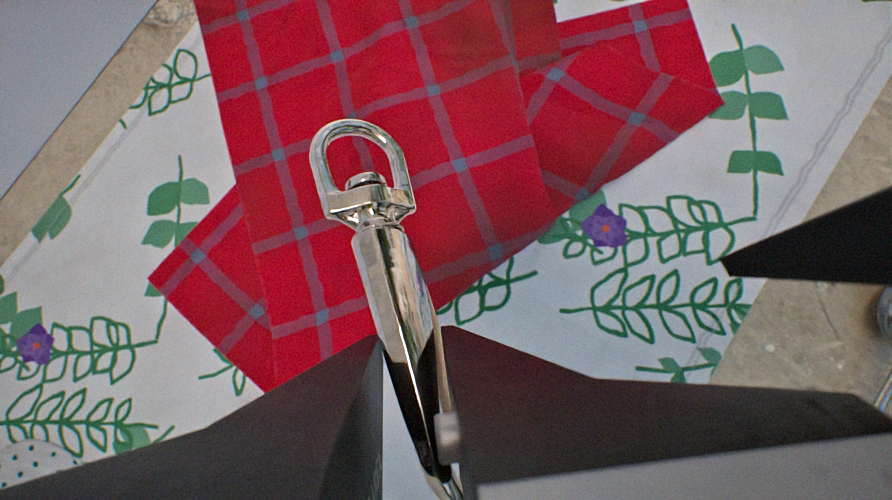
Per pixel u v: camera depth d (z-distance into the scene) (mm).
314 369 76
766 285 260
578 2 303
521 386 57
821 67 277
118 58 339
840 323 252
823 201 264
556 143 281
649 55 290
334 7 323
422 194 275
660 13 294
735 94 280
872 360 247
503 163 273
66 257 314
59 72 315
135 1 331
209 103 322
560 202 272
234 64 324
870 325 250
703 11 292
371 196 91
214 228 304
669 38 290
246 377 284
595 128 277
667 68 287
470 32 301
